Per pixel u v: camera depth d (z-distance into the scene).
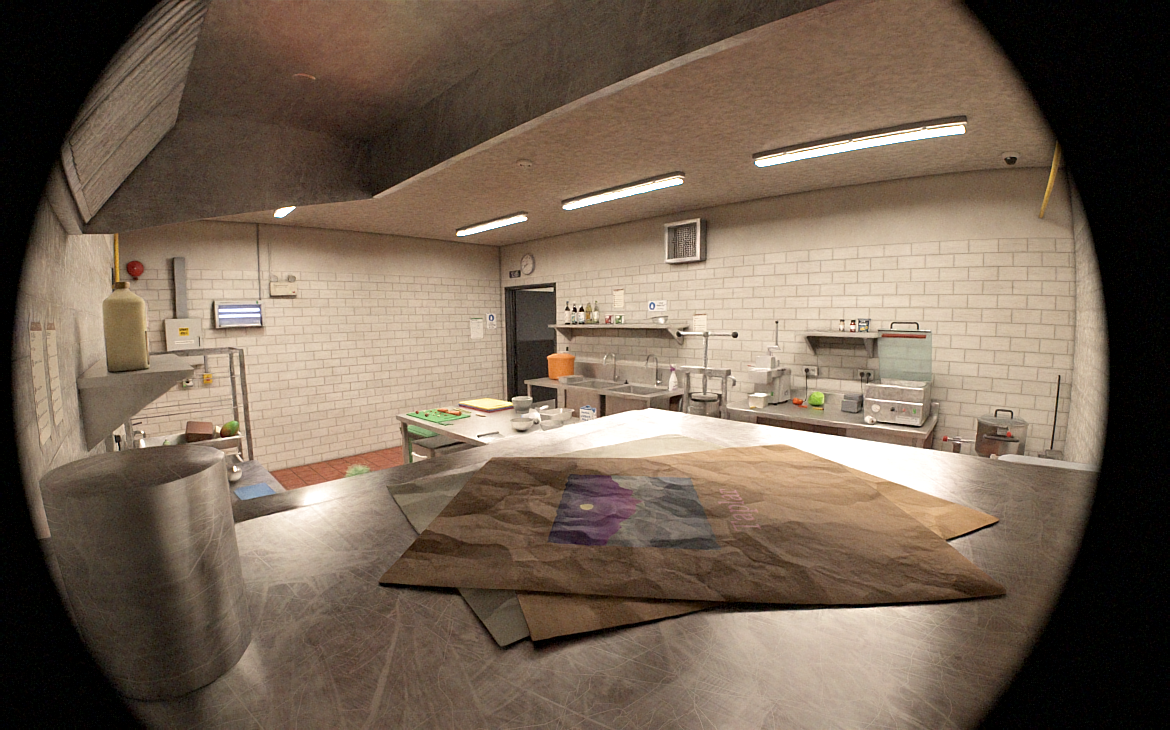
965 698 0.136
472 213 4.768
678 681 0.165
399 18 0.932
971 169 2.987
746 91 2.129
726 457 0.431
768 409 3.776
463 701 0.156
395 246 5.884
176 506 0.147
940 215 3.217
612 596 0.218
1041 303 2.797
